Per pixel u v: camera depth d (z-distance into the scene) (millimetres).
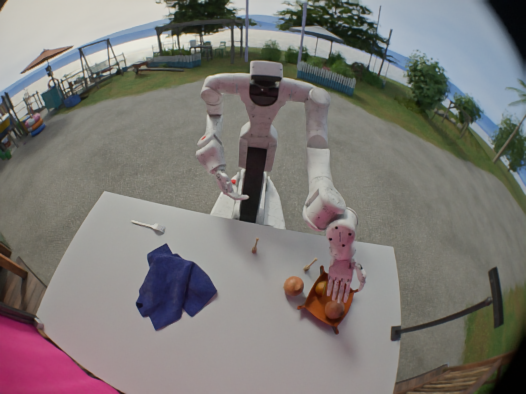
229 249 738
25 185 2223
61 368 310
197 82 4480
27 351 248
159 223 824
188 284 625
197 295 607
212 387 409
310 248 721
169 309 582
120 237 777
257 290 629
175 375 434
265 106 742
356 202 1800
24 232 1619
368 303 536
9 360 148
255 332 532
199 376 435
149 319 561
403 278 1180
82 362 411
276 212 1309
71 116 3962
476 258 943
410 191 1877
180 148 2463
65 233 1639
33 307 1066
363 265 643
